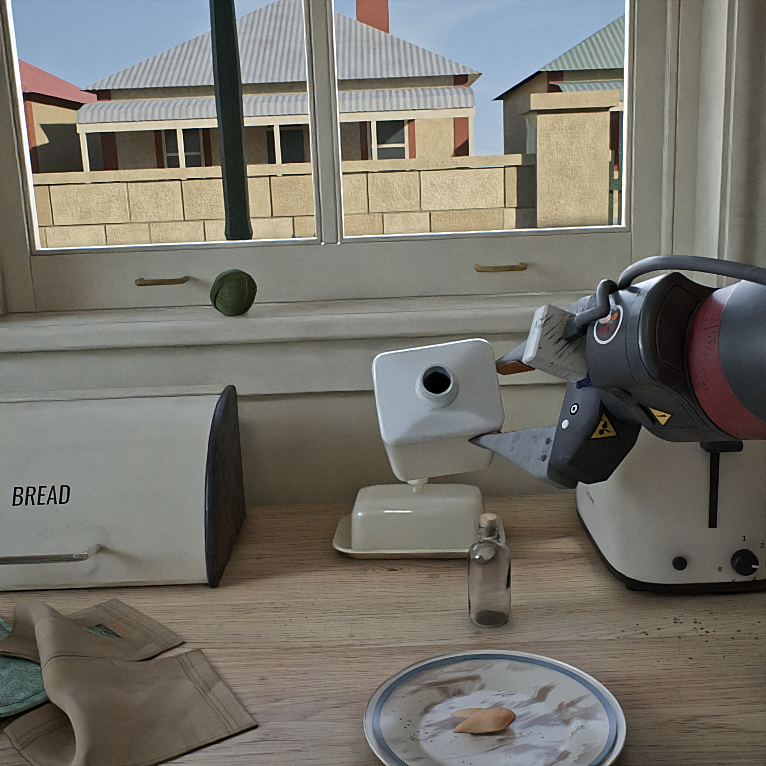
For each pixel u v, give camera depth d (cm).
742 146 110.2
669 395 48.9
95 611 90.5
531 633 83.5
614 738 64.8
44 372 116.3
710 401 47.4
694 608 86.9
